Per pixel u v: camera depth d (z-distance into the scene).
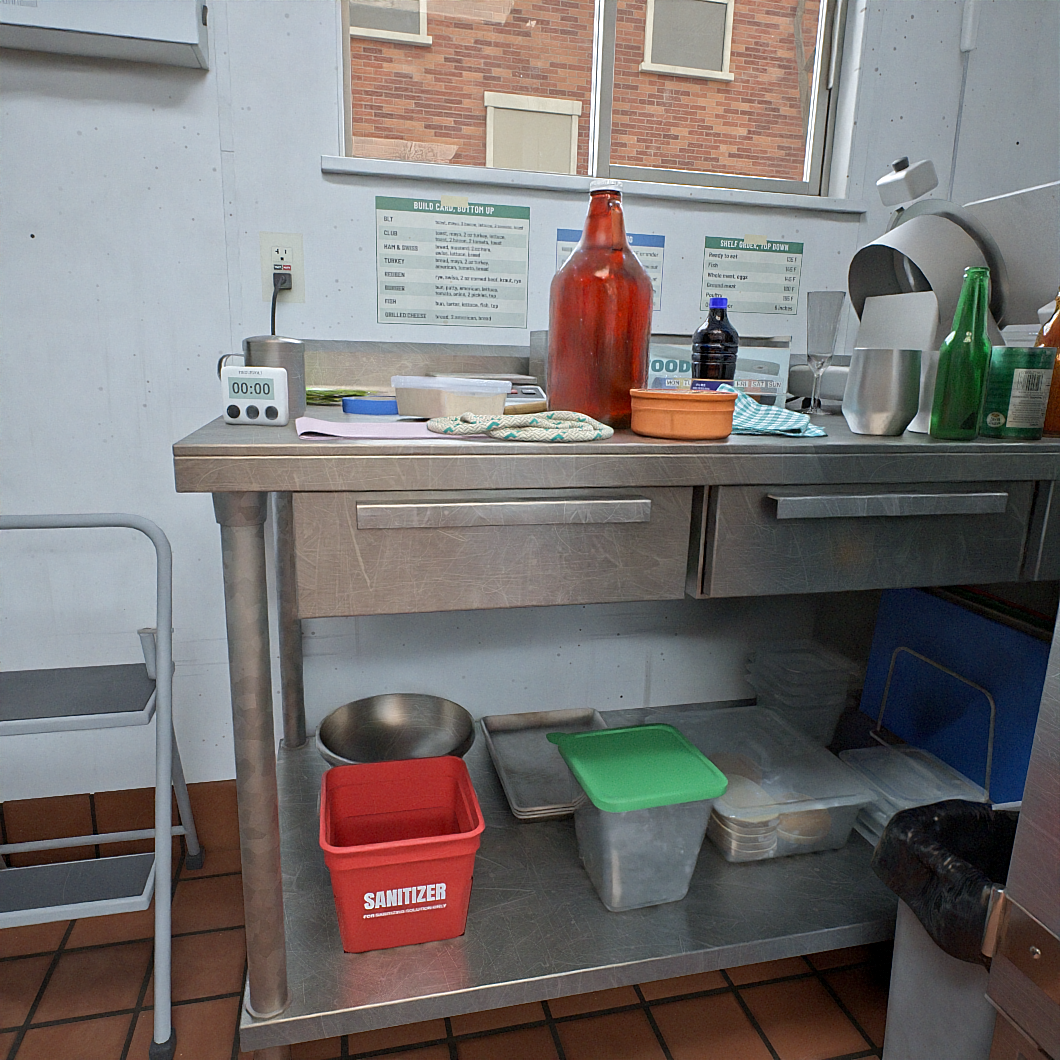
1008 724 1.313
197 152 1.292
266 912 0.855
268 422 0.870
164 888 1.129
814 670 1.817
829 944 1.048
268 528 1.455
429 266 1.417
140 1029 1.154
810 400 1.436
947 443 0.892
